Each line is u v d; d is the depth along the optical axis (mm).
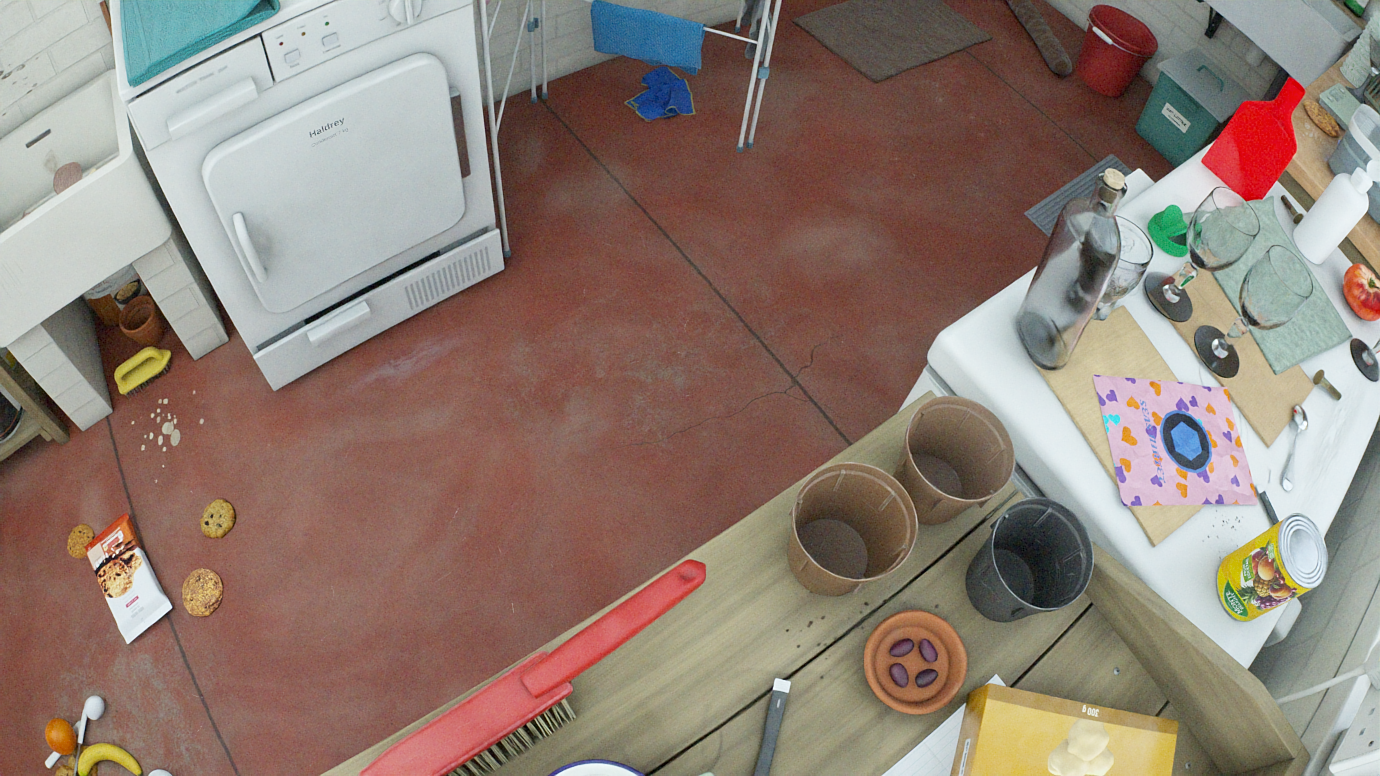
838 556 630
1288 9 1621
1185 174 977
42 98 1159
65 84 1183
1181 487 700
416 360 1674
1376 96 1244
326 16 1031
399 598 1411
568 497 1554
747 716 562
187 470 1478
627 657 577
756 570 621
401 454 1560
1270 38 1733
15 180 1205
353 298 1616
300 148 1156
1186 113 2185
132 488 1436
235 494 1468
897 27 2510
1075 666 598
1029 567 637
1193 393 764
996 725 528
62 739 1072
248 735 1229
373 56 1156
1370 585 625
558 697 501
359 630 1369
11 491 1373
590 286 1815
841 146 2147
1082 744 522
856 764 548
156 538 1391
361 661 1339
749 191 2016
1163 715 576
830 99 2254
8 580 1267
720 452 1636
